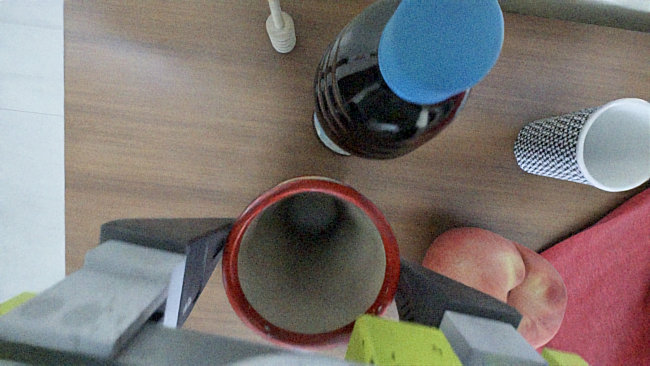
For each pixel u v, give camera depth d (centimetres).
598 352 25.1
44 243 97.2
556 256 23.2
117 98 20.8
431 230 23.1
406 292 10.8
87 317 5.3
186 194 21.9
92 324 5.1
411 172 22.4
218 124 21.3
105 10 19.9
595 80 21.9
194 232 8.5
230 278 10.8
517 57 21.4
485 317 8.0
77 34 20.0
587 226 23.6
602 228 22.7
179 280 7.4
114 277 6.5
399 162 22.2
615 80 22.0
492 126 22.1
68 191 21.6
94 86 20.6
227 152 21.6
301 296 14.3
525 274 16.8
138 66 20.5
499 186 22.8
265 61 20.8
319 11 20.4
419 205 22.8
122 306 5.7
